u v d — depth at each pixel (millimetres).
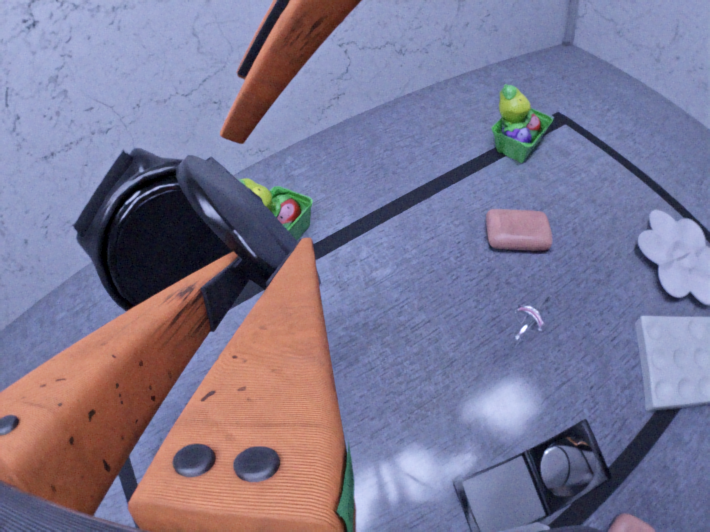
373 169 616
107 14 356
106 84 427
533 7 709
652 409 319
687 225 441
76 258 584
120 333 64
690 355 330
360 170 619
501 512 303
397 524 321
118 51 404
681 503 248
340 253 526
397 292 477
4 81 318
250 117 116
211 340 477
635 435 316
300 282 86
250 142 642
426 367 416
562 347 397
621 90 689
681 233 442
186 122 548
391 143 649
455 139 634
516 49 791
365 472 358
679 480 266
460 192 559
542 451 330
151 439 404
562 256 467
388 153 634
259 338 58
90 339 62
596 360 378
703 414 298
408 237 524
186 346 81
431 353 424
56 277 579
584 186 531
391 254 512
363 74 657
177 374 75
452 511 319
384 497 340
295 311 68
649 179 520
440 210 544
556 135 611
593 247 466
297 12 83
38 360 498
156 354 68
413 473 350
